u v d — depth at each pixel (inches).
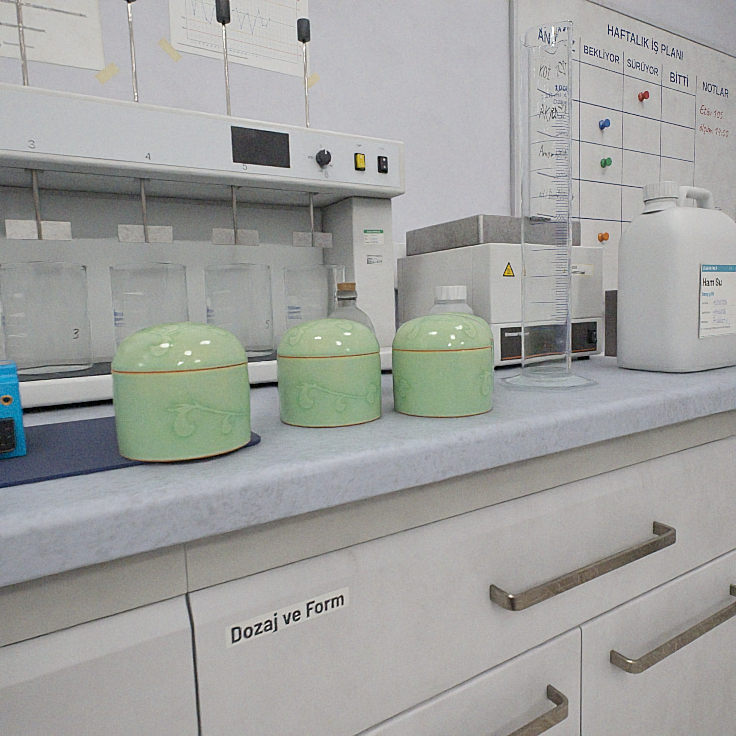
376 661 19.81
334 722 19.06
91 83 39.16
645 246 32.81
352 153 35.24
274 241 39.73
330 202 39.67
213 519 14.95
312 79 47.67
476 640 22.32
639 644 28.37
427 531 21.11
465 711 22.28
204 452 16.70
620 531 26.84
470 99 56.80
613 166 68.40
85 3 38.59
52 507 13.29
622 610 27.39
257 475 15.66
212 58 43.31
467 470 19.58
